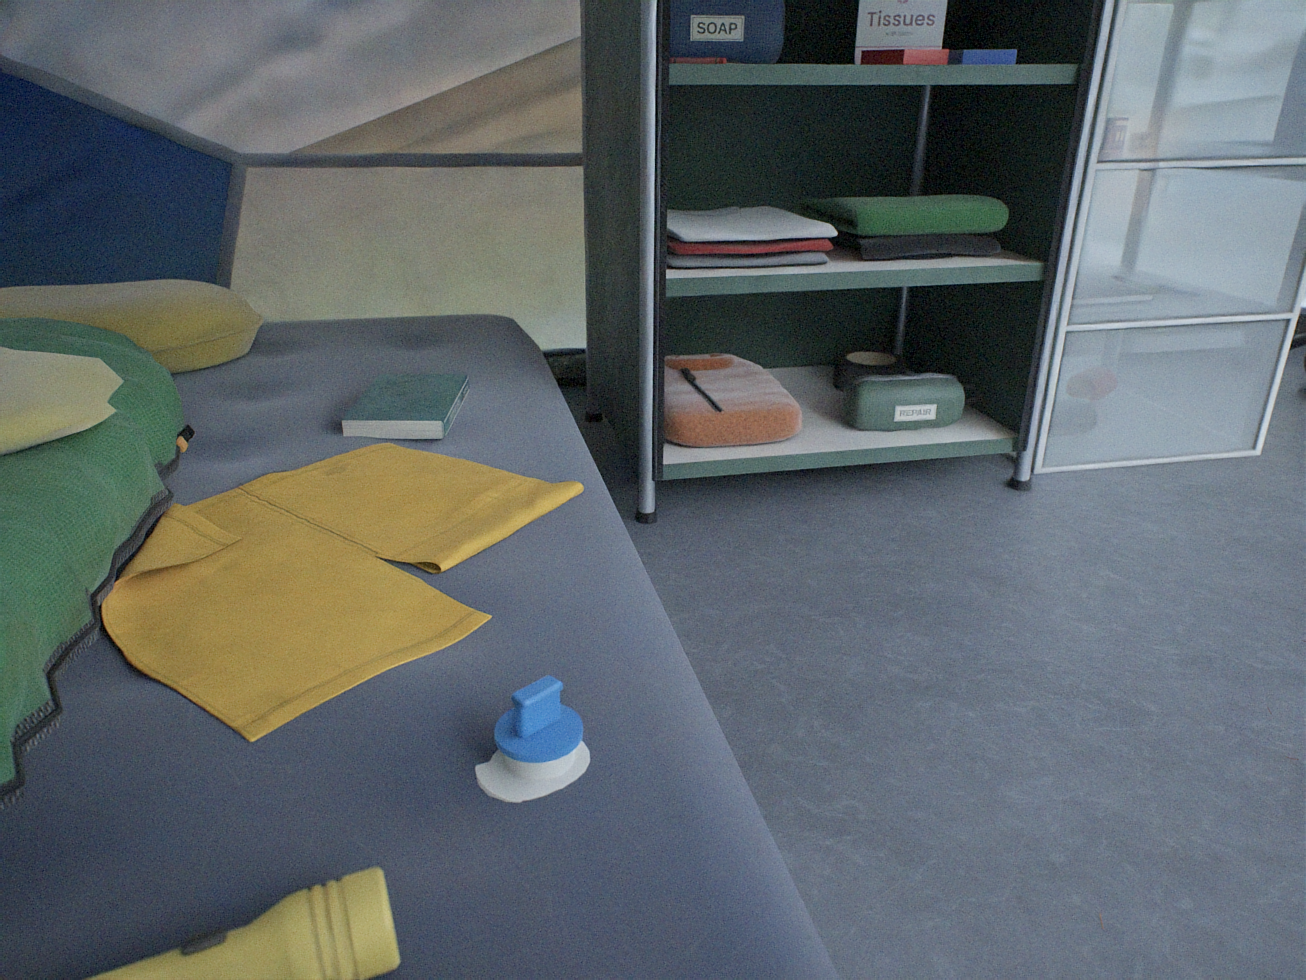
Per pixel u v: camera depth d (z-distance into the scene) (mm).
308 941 426
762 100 1576
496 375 1329
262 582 790
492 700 649
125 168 1509
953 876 753
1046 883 749
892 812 815
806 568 1208
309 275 1665
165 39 1439
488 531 853
